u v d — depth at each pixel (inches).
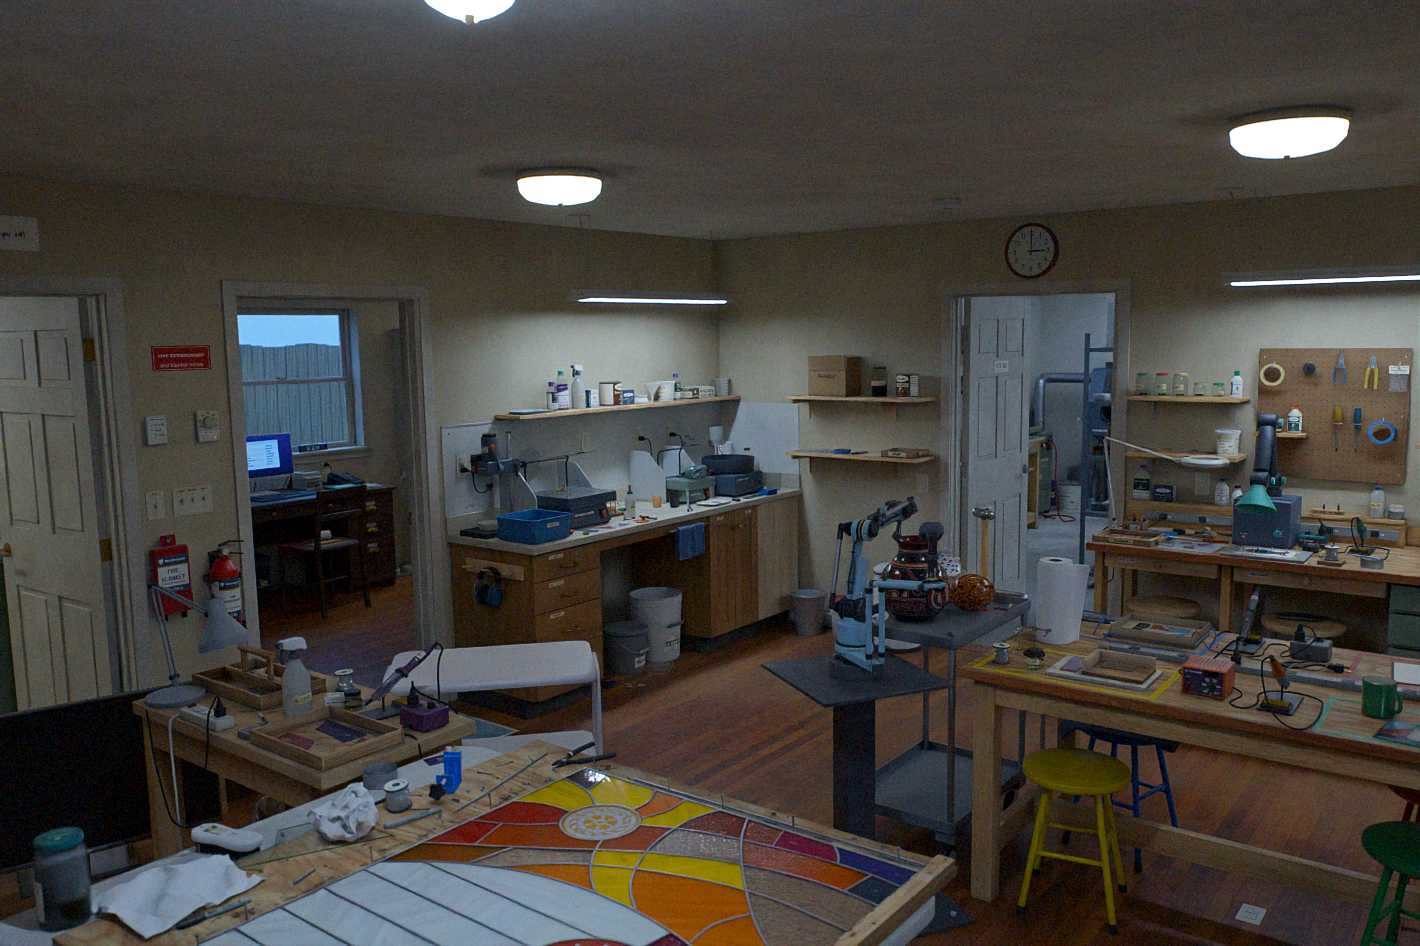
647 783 106.05
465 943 78.54
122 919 81.84
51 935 82.22
